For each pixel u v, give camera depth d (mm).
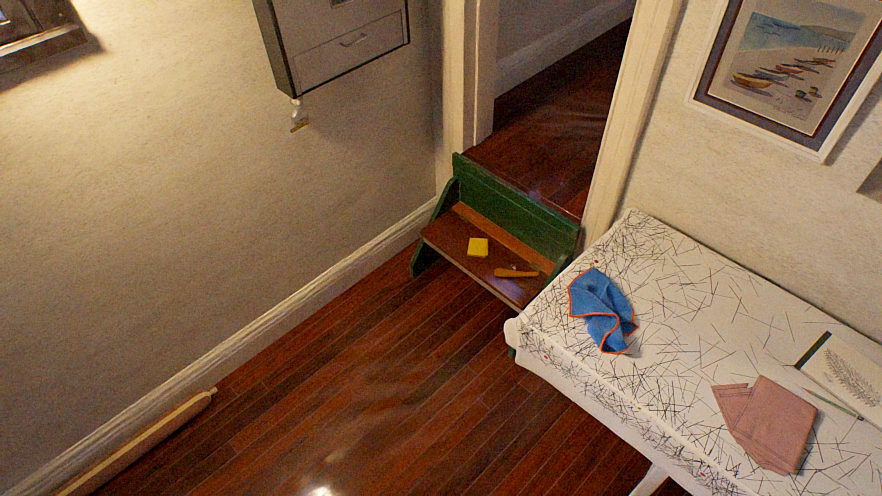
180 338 1816
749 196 1318
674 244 1431
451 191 2194
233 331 1991
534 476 1778
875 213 1119
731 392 1134
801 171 1188
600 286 1338
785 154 1194
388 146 2052
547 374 1319
